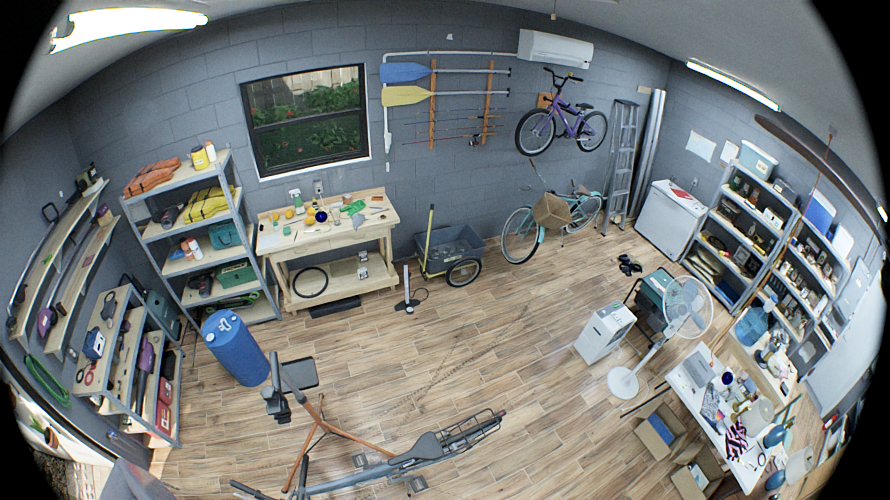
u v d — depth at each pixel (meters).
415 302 3.029
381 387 2.354
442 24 2.089
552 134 2.850
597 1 1.078
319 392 2.269
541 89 2.816
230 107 1.852
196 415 1.910
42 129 0.702
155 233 1.757
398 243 3.372
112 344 1.272
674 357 2.519
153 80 1.400
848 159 0.732
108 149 1.453
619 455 1.860
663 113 3.531
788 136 0.354
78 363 1.051
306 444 1.712
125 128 1.464
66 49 0.254
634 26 1.530
